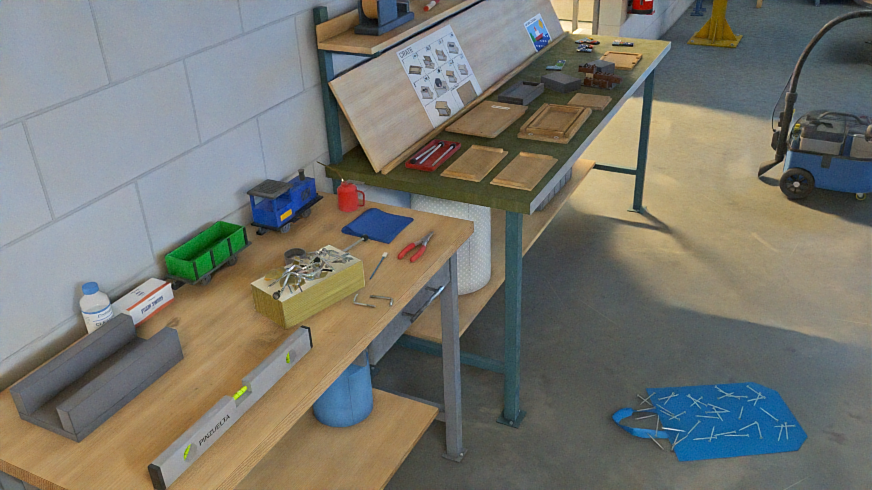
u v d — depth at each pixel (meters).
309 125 2.383
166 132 1.864
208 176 2.025
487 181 2.354
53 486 1.363
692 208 4.019
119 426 1.479
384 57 2.602
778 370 2.868
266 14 2.106
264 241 2.097
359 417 2.408
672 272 3.486
